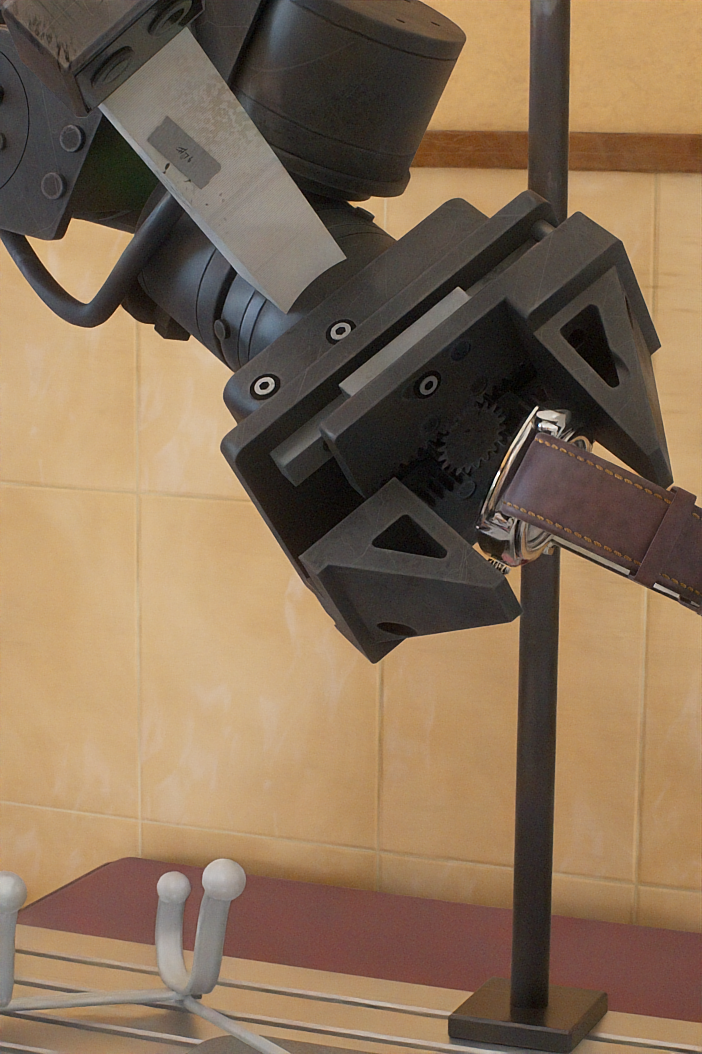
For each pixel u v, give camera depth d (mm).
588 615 2190
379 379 612
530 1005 1143
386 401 610
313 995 1198
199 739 2362
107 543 2370
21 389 2383
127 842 2410
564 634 2202
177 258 682
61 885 2447
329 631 2292
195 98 605
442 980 2010
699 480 2133
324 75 651
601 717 2199
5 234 772
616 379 639
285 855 2343
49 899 2215
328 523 649
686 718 2168
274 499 632
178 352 2311
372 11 652
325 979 1217
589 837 2220
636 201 2119
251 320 658
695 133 2090
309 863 2335
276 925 2149
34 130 696
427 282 626
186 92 602
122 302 713
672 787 2182
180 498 2332
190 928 2137
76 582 2390
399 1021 1159
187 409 2316
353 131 657
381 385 611
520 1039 1123
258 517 2303
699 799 2174
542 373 633
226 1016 1171
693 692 2162
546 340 614
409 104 661
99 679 2395
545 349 615
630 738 2191
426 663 2258
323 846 2326
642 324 638
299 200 634
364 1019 1161
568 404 633
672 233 2111
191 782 2372
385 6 666
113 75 572
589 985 1999
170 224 675
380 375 613
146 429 2336
